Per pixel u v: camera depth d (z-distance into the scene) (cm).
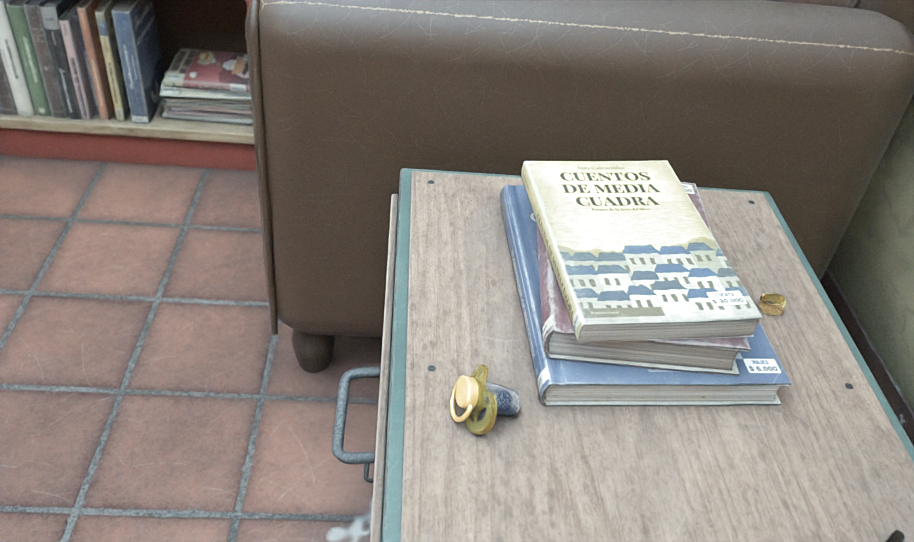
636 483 57.8
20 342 121.8
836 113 90.5
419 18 83.6
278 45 84.2
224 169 162.0
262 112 90.0
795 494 58.4
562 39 84.9
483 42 84.6
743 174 95.4
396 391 62.9
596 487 57.2
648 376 62.3
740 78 87.7
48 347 121.6
